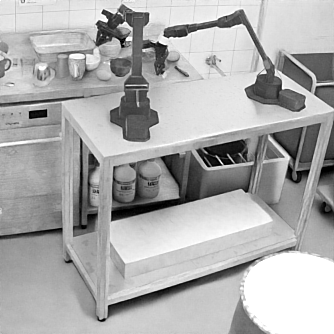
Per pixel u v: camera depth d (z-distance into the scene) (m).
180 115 2.633
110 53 3.179
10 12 3.165
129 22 2.428
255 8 3.687
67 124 2.672
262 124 2.634
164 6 3.472
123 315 2.827
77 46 3.277
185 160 3.345
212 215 3.153
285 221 3.579
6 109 2.763
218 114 2.674
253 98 2.826
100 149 2.338
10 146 2.809
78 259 2.930
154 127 2.522
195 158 3.494
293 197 3.800
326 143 2.917
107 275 2.631
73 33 3.274
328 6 3.876
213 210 3.191
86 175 3.167
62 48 3.237
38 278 2.977
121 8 2.652
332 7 3.891
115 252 2.864
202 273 2.954
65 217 2.932
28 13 3.205
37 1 3.187
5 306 2.785
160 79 3.007
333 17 3.936
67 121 2.664
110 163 2.326
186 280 2.921
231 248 3.096
